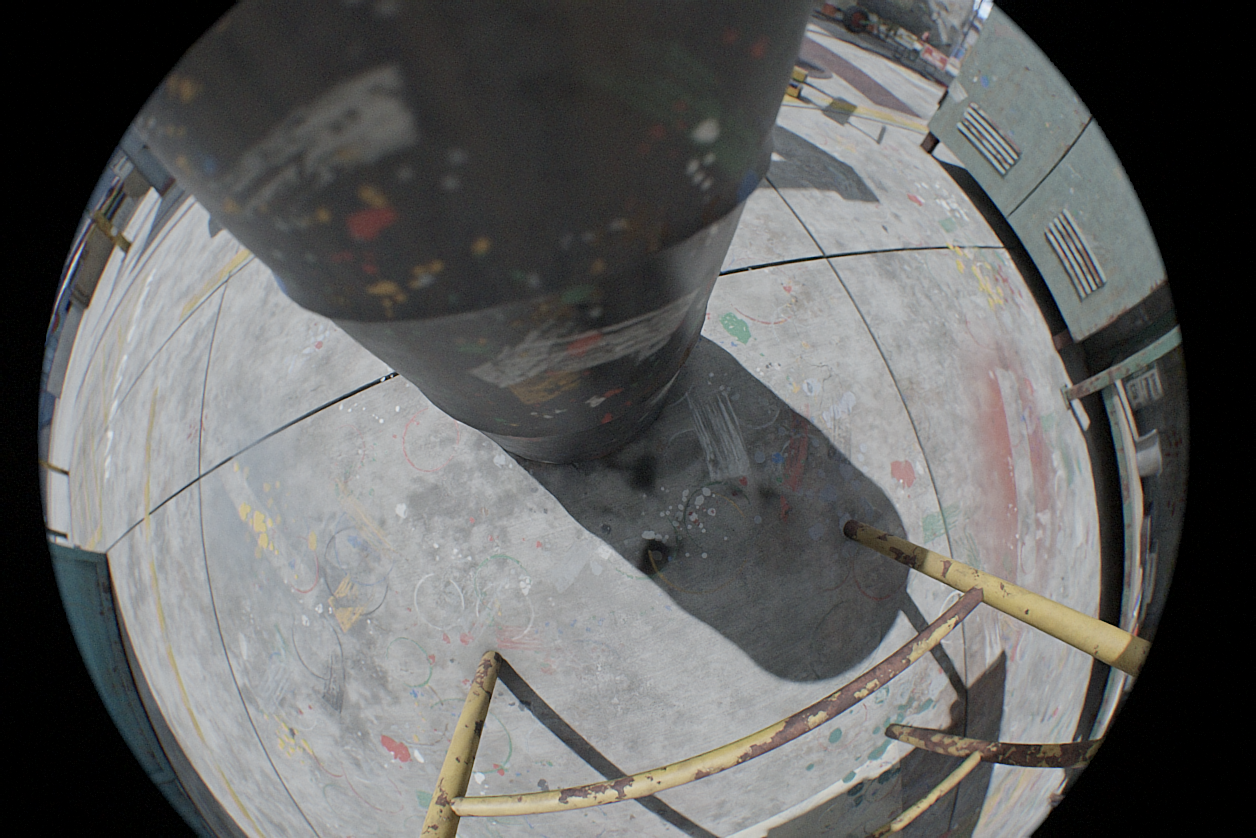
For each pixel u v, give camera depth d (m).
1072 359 0.605
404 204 0.079
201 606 0.443
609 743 0.429
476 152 0.071
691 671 0.458
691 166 0.104
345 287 0.111
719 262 0.216
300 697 0.420
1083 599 0.403
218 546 0.484
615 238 0.122
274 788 0.330
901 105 0.933
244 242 0.084
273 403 0.560
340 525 0.506
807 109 0.807
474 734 0.300
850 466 0.525
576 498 0.519
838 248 0.637
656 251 0.135
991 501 0.504
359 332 0.159
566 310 0.155
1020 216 0.542
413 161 0.066
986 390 0.561
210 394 0.572
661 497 0.519
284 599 0.468
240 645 0.433
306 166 0.054
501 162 0.076
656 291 0.175
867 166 0.733
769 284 0.607
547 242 0.112
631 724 0.438
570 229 0.110
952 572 0.283
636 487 0.523
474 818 0.379
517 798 0.207
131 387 0.605
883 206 0.686
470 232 0.097
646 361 0.261
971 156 0.607
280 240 0.080
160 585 0.437
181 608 0.432
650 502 0.518
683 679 0.455
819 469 0.525
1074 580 0.428
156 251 0.867
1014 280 0.664
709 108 0.081
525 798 0.206
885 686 0.431
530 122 0.067
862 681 0.227
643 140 0.085
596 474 0.527
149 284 0.770
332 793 0.360
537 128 0.069
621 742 0.430
